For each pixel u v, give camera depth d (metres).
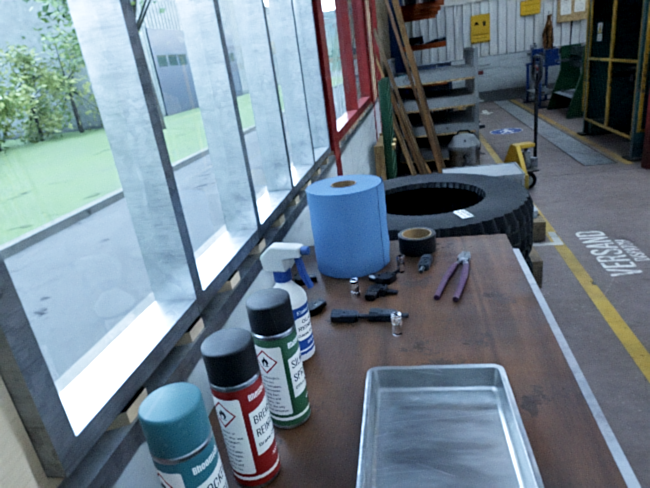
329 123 2.125
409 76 5.122
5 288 0.457
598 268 2.974
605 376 2.066
